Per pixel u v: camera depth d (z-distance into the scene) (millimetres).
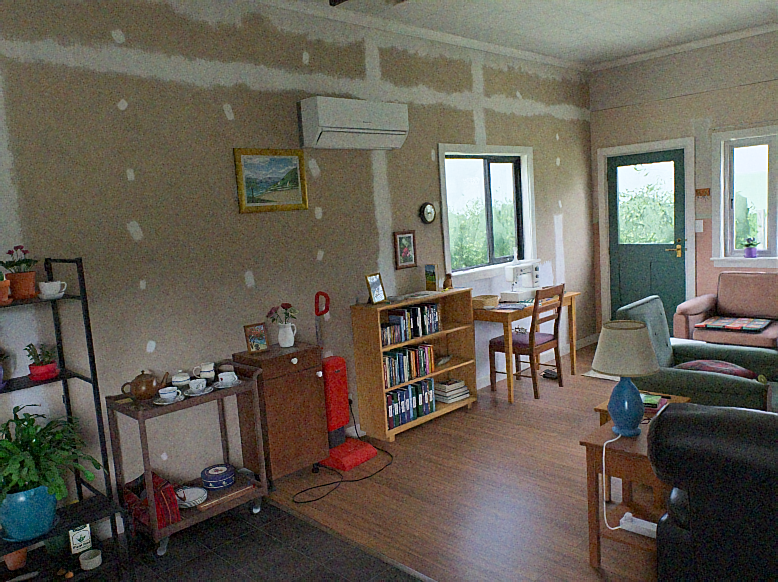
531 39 5220
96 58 3098
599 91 6423
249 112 3711
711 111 5701
